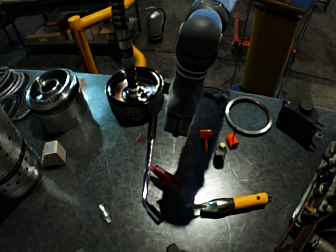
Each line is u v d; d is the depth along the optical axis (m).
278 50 1.501
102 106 0.970
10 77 1.135
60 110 0.807
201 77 0.422
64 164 0.803
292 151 0.795
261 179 0.738
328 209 0.450
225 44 2.746
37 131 0.904
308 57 2.598
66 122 0.862
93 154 0.827
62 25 2.745
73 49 2.875
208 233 0.641
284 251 0.441
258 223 0.647
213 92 0.991
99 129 0.896
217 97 0.467
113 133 0.881
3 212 0.675
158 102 0.898
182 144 0.839
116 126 0.901
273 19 1.343
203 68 0.412
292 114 0.774
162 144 0.843
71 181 0.760
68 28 2.559
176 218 0.676
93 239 0.635
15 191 0.660
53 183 0.755
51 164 0.787
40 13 2.265
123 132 0.882
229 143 0.812
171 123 0.489
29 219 0.665
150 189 0.739
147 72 0.949
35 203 0.704
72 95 0.825
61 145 0.855
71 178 0.768
